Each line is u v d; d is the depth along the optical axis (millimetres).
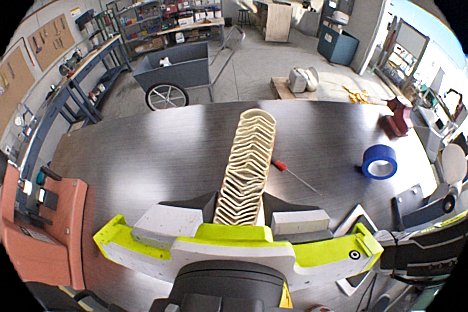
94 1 1080
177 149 418
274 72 2187
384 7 863
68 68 982
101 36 1831
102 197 338
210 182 366
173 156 406
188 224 81
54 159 409
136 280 228
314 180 359
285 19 2504
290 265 50
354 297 175
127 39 2735
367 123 464
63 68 933
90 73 1859
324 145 414
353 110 499
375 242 57
